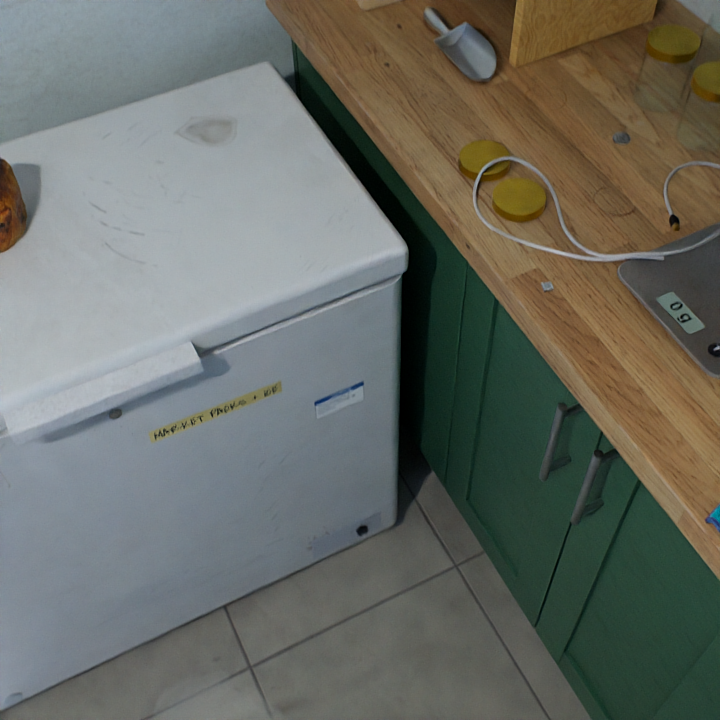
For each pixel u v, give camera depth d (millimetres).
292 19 1462
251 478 1492
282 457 1489
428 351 1586
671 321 1049
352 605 1825
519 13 1306
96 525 1385
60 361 1136
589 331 1069
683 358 1042
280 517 1633
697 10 1442
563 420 1119
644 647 1260
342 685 1732
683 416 996
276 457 1480
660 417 995
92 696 1731
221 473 1440
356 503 1730
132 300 1193
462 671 1742
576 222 1176
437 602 1825
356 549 1897
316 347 1315
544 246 1152
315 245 1245
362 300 1284
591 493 1209
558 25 1350
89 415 1135
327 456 1553
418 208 1383
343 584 1852
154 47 1529
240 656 1769
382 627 1797
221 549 1618
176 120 1412
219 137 1385
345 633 1792
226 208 1293
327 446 1529
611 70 1364
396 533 1917
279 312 1214
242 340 1232
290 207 1291
